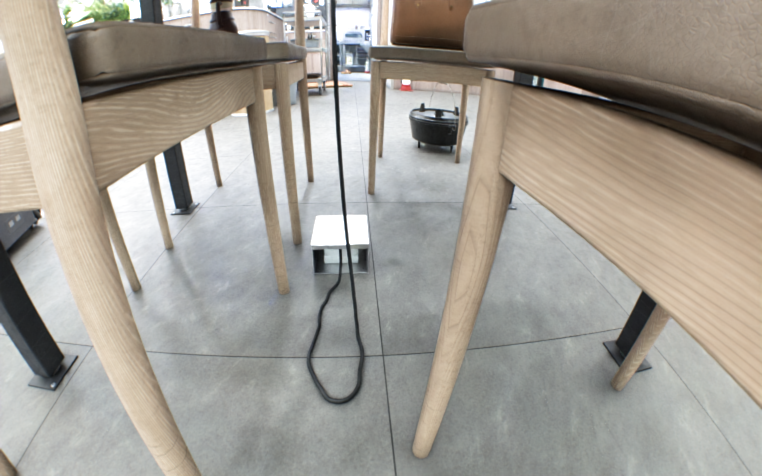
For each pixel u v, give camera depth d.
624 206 0.096
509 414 0.427
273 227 0.565
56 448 0.315
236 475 0.345
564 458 0.362
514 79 0.874
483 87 0.172
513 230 0.908
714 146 0.063
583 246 0.843
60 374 0.413
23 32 0.086
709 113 0.058
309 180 1.180
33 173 0.115
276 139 1.769
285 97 0.645
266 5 2.987
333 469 0.364
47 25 0.095
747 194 0.052
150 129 0.201
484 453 0.380
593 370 0.482
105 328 0.154
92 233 0.140
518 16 0.119
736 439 0.322
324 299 0.639
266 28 2.841
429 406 0.318
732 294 0.057
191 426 0.392
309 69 5.485
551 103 0.129
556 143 0.129
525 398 0.448
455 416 0.429
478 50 0.160
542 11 0.104
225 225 0.891
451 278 0.244
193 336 0.534
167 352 0.497
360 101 3.209
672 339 0.524
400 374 0.493
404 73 0.910
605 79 0.085
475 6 0.159
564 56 0.098
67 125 0.117
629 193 0.093
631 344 0.470
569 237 0.885
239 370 0.483
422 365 0.508
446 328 0.260
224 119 2.449
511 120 0.163
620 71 0.076
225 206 1.001
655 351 0.503
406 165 1.379
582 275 0.721
